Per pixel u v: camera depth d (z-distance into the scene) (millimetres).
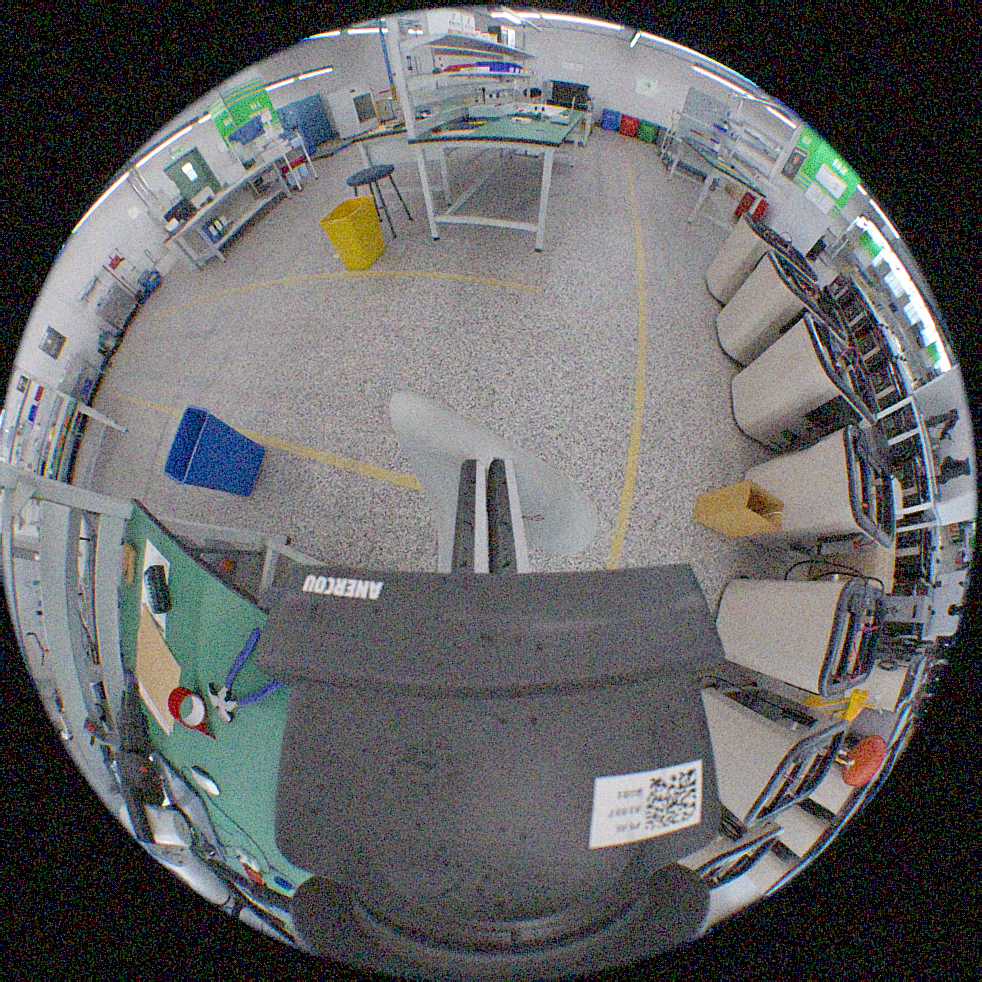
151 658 325
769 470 954
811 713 466
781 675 559
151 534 389
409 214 1556
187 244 1425
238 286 1626
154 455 1336
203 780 248
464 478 103
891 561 523
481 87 669
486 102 895
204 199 1172
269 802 274
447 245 1518
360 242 1279
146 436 1382
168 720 292
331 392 1318
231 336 1480
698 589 53
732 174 850
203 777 254
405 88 397
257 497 1230
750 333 1049
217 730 307
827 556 927
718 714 749
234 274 1692
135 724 122
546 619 50
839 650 408
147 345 1677
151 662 323
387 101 2388
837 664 391
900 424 792
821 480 627
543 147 746
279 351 1401
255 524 1204
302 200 1961
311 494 1222
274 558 988
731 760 532
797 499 750
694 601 51
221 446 959
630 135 2526
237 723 315
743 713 655
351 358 1353
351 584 54
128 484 1312
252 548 1182
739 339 1139
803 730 380
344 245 1276
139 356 1661
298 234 1722
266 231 1844
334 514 1201
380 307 1417
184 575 371
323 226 1102
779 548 1011
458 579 56
